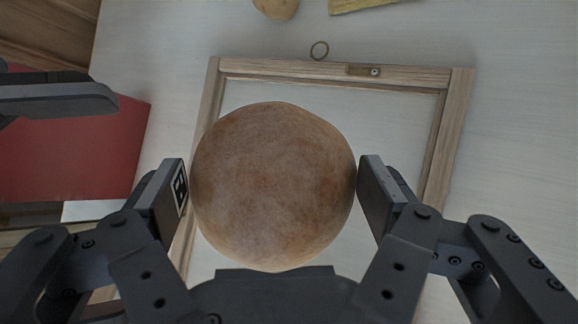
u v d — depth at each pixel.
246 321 0.065
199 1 0.384
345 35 0.296
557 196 0.219
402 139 0.268
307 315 0.066
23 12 0.456
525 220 0.226
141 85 0.423
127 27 0.444
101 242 0.083
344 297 0.070
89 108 0.128
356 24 0.292
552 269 0.217
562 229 0.216
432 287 0.250
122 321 0.112
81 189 0.358
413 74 0.253
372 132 0.279
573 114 0.217
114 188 0.395
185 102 0.385
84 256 0.085
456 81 0.239
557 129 0.221
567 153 0.218
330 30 0.303
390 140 0.272
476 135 0.243
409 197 0.110
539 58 0.228
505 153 0.234
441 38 0.258
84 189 0.361
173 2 0.405
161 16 0.413
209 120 0.354
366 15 0.288
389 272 0.069
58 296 0.088
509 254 0.080
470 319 0.089
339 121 0.294
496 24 0.241
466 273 0.094
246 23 0.350
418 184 0.260
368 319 0.057
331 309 0.067
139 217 0.092
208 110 0.350
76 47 0.528
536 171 0.225
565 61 0.221
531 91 0.229
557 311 0.066
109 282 0.093
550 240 0.219
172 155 0.389
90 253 0.086
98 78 0.468
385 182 0.111
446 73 0.242
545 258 0.220
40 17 0.475
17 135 0.292
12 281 0.072
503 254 0.080
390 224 0.105
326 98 0.301
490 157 0.238
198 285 0.073
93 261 0.087
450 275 0.096
